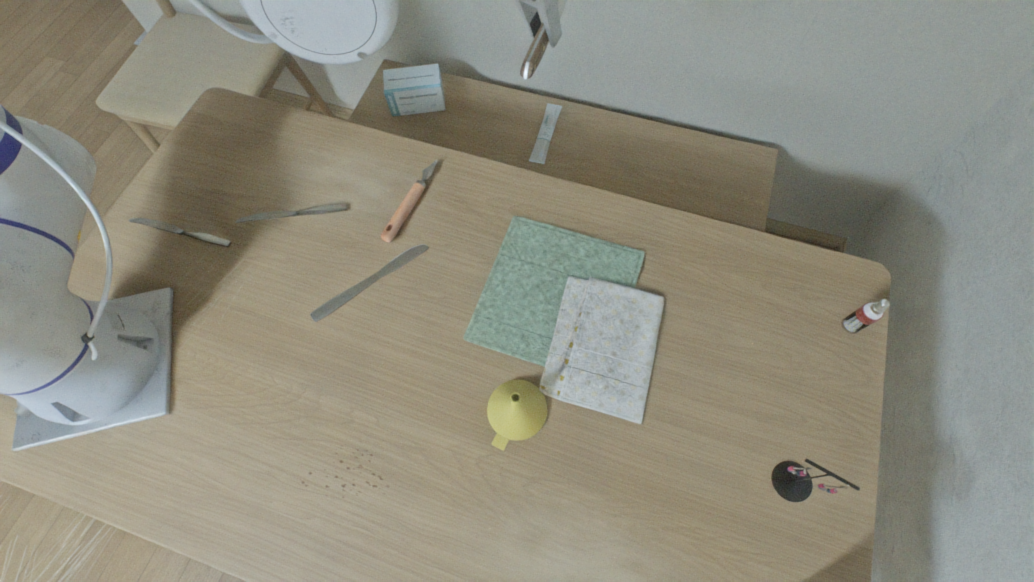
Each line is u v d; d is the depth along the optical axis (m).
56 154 0.747
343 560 0.745
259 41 0.457
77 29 2.225
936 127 1.243
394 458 0.800
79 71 2.127
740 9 1.147
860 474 0.778
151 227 0.979
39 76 2.119
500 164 1.022
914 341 1.168
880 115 1.262
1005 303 0.942
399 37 1.549
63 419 0.796
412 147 1.044
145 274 0.939
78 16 2.258
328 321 0.895
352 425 0.822
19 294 0.658
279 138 1.060
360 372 0.857
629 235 0.951
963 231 1.118
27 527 1.436
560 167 1.373
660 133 1.411
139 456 0.810
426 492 0.780
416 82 1.390
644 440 0.804
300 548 0.753
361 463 0.799
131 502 0.783
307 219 0.980
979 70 1.100
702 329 0.875
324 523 0.765
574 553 0.743
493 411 0.807
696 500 0.768
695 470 0.784
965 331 1.020
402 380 0.850
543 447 0.802
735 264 0.923
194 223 0.981
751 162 1.366
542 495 0.775
